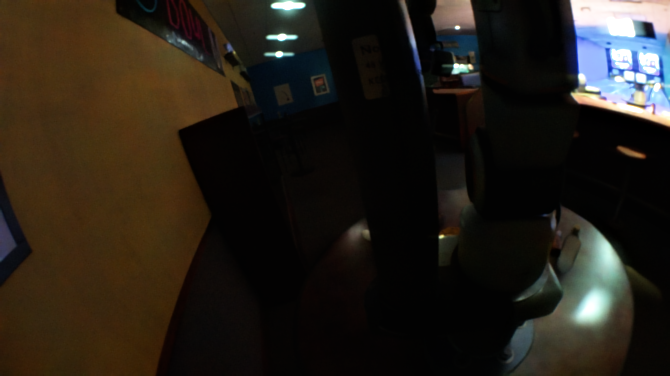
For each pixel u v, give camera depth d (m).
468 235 0.181
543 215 0.155
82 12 0.329
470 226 0.185
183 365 0.519
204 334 0.743
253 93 8.880
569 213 0.419
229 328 0.974
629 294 0.155
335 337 0.357
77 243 0.330
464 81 5.911
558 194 0.121
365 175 0.137
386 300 0.186
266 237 1.511
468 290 0.180
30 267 0.161
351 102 0.120
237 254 1.496
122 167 0.607
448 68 0.222
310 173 4.617
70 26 0.291
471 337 0.209
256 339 1.221
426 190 0.132
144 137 0.794
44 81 0.238
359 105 0.117
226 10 3.001
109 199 0.505
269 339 1.416
